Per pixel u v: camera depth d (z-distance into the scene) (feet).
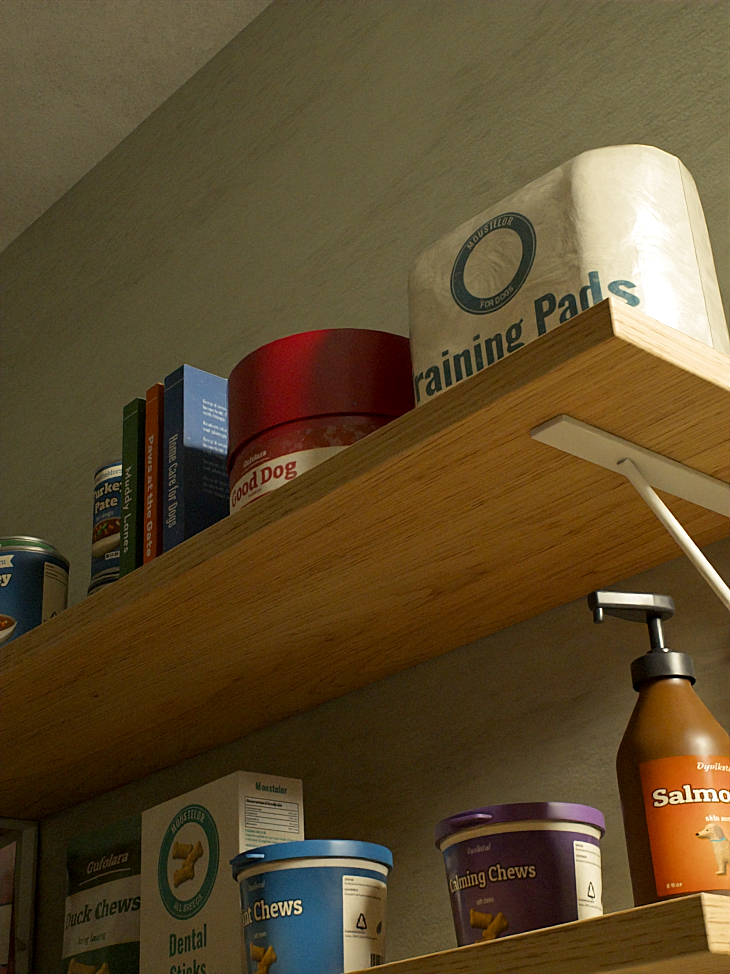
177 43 5.374
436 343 2.989
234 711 3.950
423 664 3.695
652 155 2.902
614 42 3.787
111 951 3.709
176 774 4.374
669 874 2.345
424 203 4.215
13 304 6.200
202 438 3.779
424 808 3.554
